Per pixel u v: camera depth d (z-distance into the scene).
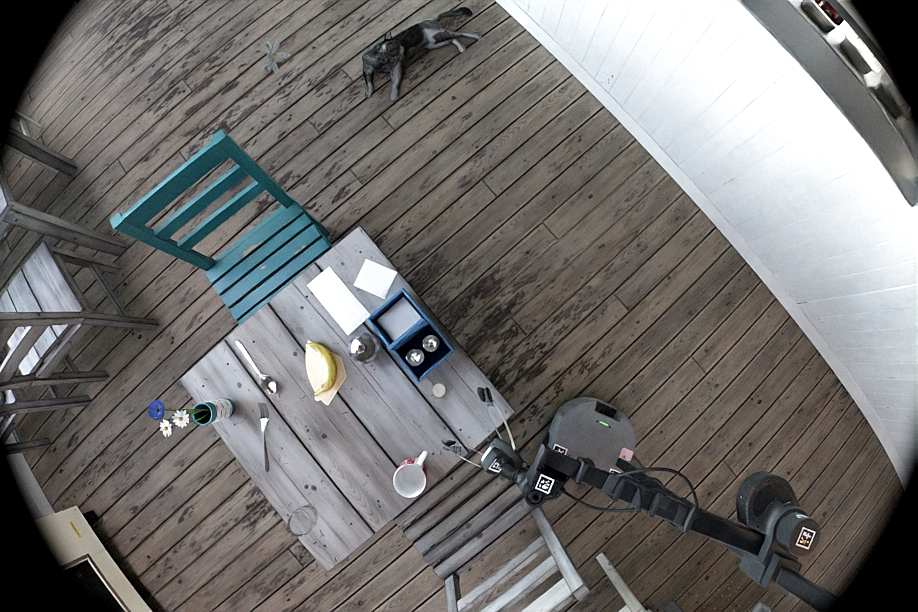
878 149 1.069
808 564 1.821
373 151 2.053
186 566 1.804
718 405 1.918
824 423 1.908
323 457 1.149
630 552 1.837
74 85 2.103
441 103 2.087
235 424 1.157
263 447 1.142
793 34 1.110
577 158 2.058
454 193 2.030
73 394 1.895
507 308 1.966
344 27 2.139
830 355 1.887
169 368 1.918
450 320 1.957
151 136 2.060
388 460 1.150
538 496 0.832
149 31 2.141
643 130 1.981
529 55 2.125
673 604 1.775
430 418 1.165
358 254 1.217
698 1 1.284
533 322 1.959
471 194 2.031
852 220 1.346
